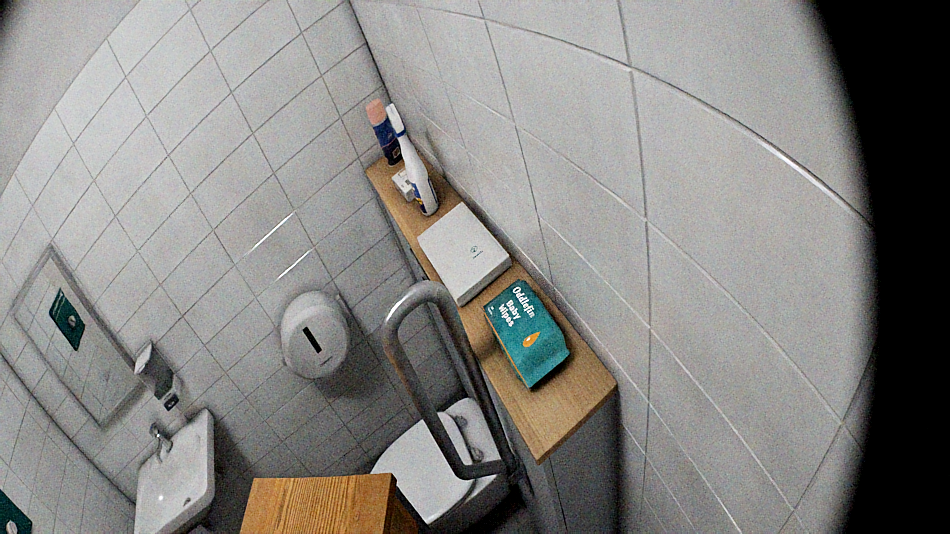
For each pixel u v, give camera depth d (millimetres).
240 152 1459
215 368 1785
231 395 1872
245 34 1286
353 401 2141
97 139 1204
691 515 590
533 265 924
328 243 1744
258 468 2112
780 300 261
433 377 2264
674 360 494
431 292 780
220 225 1542
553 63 474
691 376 464
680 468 582
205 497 1524
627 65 350
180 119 1318
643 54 317
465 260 1059
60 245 1279
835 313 194
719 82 244
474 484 1558
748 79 212
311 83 1452
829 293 197
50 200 1193
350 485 1083
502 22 536
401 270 1922
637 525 926
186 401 1795
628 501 932
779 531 333
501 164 826
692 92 280
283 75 1401
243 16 1256
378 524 983
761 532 375
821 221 187
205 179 1448
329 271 1798
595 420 772
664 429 598
